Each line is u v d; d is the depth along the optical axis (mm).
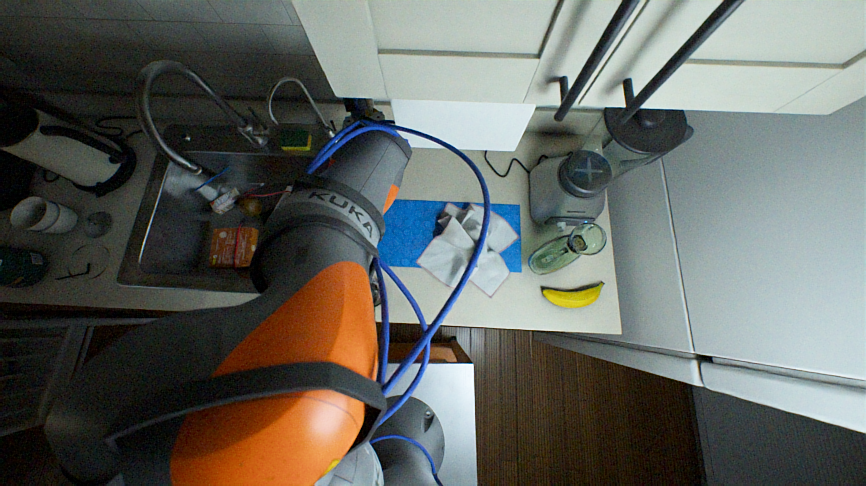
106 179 863
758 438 1156
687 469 1466
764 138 487
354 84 365
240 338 192
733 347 521
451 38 306
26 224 809
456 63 327
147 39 683
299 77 773
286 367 179
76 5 611
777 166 466
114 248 845
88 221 838
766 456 1127
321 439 180
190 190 986
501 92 366
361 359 217
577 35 287
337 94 383
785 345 444
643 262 762
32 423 1121
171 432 160
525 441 1503
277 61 726
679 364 635
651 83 289
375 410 228
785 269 449
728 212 542
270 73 765
